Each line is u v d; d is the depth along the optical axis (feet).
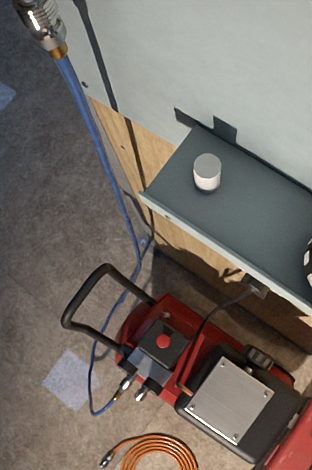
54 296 4.794
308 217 1.159
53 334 4.683
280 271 1.131
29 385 4.564
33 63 5.692
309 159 1.030
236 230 1.174
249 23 0.743
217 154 1.239
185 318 3.569
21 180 5.224
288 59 0.763
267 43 0.761
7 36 5.906
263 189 1.195
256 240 1.161
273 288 1.138
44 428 4.421
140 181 2.613
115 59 1.226
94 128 1.408
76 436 4.362
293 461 3.516
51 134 5.340
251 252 1.154
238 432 2.454
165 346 3.027
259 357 2.579
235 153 1.233
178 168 1.242
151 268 4.744
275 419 2.698
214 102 1.094
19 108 5.515
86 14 1.083
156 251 4.769
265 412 2.719
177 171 1.240
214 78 0.992
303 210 1.166
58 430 4.399
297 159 1.069
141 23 0.968
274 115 0.965
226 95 1.026
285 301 2.892
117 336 3.661
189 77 1.061
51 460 4.319
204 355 3.332
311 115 0.870
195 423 2.768
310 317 2.814
